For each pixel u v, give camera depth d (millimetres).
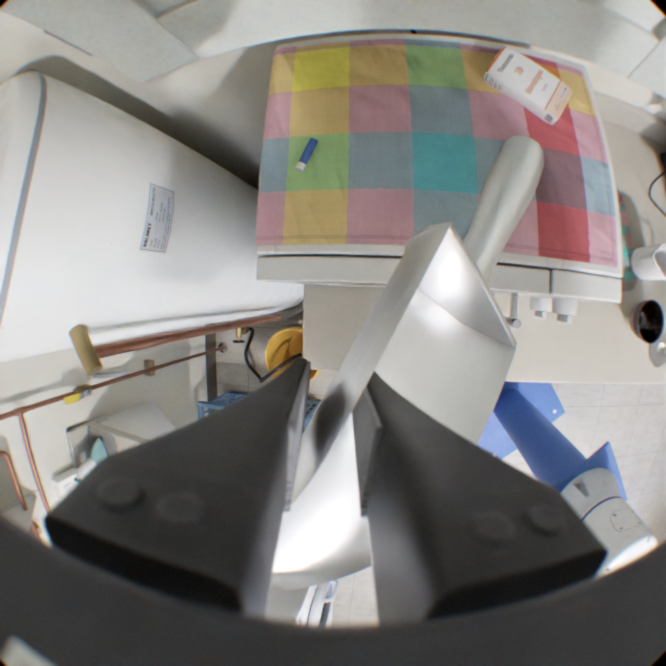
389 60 339
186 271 625
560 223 322
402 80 340
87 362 426
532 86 281
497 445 1479
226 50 158
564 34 97
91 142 327
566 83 286
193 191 586
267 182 389
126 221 425
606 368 553
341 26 140
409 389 130
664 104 283
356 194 371
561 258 327
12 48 210
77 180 316
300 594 1064
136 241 461
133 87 533
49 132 252
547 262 333
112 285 452
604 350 552
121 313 520
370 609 1755
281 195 389
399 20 129
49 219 290
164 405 1335
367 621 1774
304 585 113
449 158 343
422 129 345
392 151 356
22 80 209
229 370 1747
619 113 421
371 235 373
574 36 94
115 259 432
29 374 681
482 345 135
